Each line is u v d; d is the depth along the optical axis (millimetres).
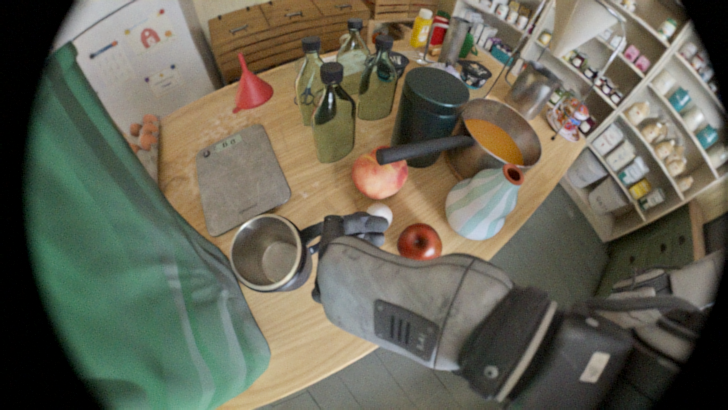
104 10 360
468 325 84
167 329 77
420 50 715
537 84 480
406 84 307
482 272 96
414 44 707
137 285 71
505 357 63
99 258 50
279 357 244
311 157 421
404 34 1953
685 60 425
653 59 689
